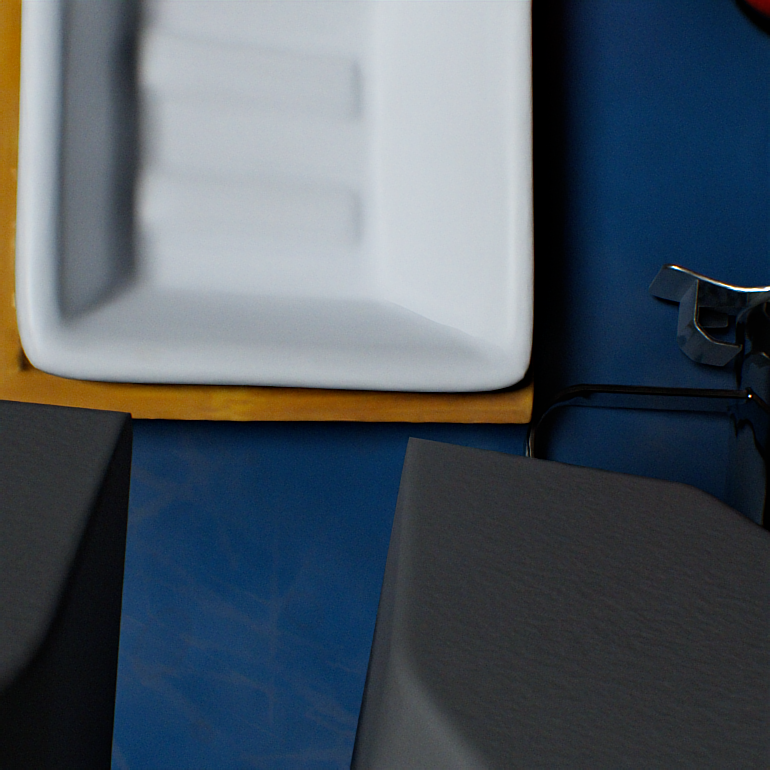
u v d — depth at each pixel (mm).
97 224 219
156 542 248
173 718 246
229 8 238
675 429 297
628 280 295
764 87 316
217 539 252
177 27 234
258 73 236
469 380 222
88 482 52
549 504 57
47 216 195
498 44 231
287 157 241
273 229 236
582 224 292
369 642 263
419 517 53
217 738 249
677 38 307
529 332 228
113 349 199
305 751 256
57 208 197
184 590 249
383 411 229
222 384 207
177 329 208
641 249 298
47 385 205
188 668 248
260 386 220
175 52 230
